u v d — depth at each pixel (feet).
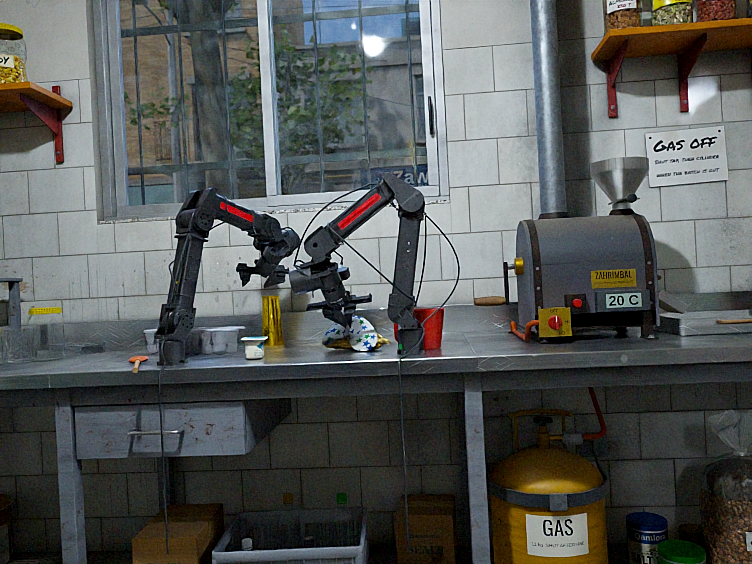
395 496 6.818
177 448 4.981
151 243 7.037
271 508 6.934
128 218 7.217
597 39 6.619
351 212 4.969
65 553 5.029
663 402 6.578
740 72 6.500
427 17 6.937
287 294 6.909
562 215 5.658
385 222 6.815
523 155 6.689
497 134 6.710
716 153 6.505
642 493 6.600
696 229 6.544
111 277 7.077
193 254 5.233
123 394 5.000
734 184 6.510
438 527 6.047
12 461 7.185
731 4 6.002
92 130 7.095
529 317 5.436
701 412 6.547
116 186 7.347
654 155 6.558
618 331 5.939
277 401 6.006
